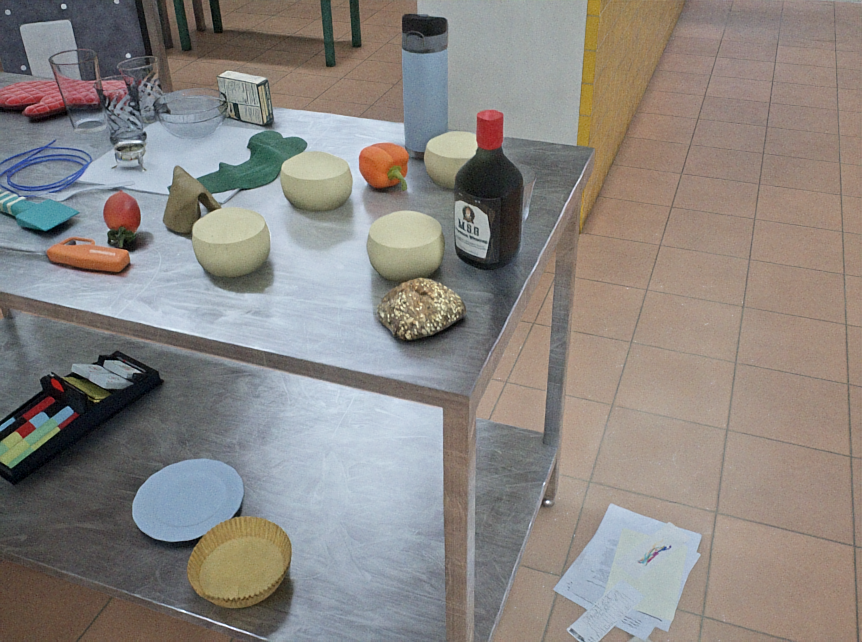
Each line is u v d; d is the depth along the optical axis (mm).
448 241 1358
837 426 2300
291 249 1347
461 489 1190
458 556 1267
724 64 4627
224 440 2011
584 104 2905
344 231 1391
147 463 1954
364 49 4950
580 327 2690
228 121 1777
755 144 3780
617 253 3050
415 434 2016
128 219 1353
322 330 1169
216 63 4801
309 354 1125
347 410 2090
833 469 2172
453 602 1328
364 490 1874
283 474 1918
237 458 1962
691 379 2472
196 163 1602
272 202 1478
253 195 1501
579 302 2803
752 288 2850
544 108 2962
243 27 5345
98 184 1543
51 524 1812
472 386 1066
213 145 1668
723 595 1871
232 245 1246
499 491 1864
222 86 1752
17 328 2399
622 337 2643
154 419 2076
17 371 2240
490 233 1240
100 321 1224
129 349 2309
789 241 3094
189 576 1643
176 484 1891
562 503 2096
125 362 2211
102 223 1429
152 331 1196
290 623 1603
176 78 4615
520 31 2852
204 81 4568
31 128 1767
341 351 1129
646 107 4153
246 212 1291
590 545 1986
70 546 1763
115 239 1359
